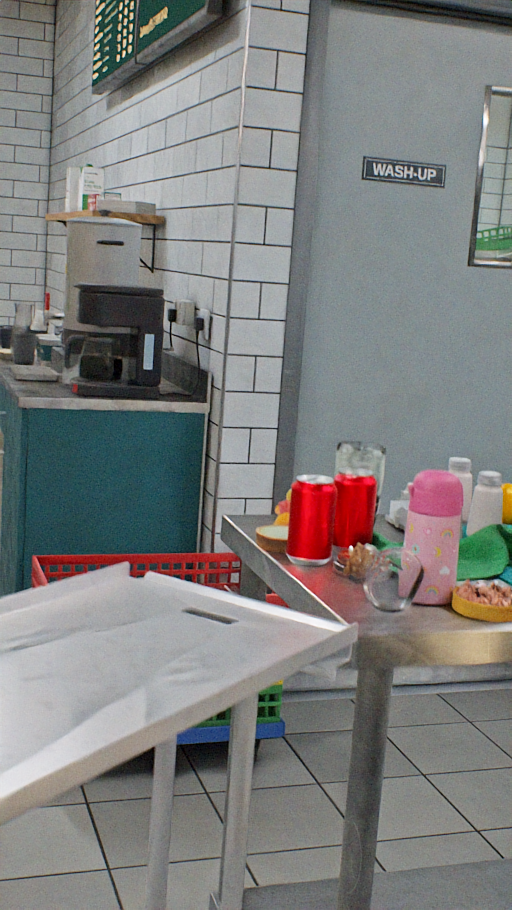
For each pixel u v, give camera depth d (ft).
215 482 10.443
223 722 9.368
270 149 10.027
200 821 8.719
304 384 10.808
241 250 10.109
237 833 4.328
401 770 9.864
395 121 10.595
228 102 10.259
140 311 10.411
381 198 10.696
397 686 11.802
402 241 10.847
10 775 2.906
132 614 4.251
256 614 4.362
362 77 10.414
